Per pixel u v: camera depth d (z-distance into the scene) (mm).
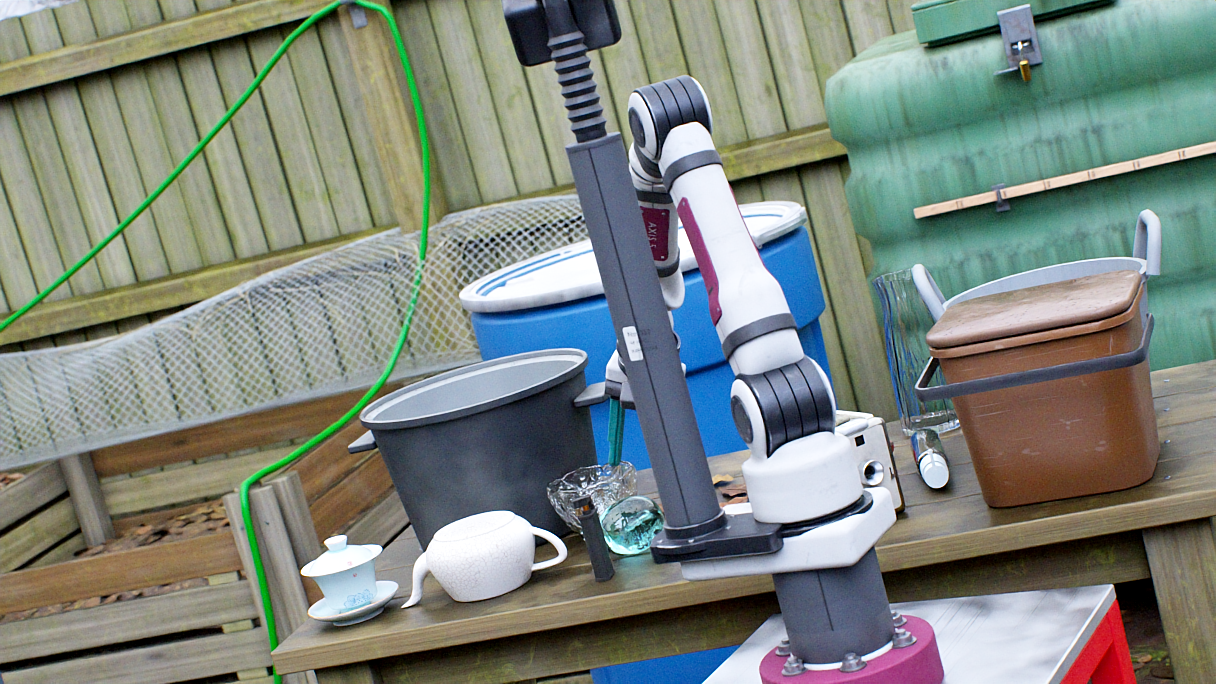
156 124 5416
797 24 4941
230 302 5237
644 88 1974
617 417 2337
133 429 5229
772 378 1901
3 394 5734
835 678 1903
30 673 4577
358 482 4806
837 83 3957
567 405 2581
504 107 5174
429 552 2420
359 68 5085
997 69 3840
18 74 5427
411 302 5039
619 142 1888
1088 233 3881
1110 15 3781
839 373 5125
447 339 5203
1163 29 3750
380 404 2722
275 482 4343
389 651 2384
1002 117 3880
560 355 2742
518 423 2534
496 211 5058
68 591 4501
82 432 5700
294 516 4352
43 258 5597
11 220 5590
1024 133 3877
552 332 3373
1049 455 2186
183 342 5553
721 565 1942
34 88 5477
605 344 3343
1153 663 3812
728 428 3392
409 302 5024
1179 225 3827
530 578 2445
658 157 1980
